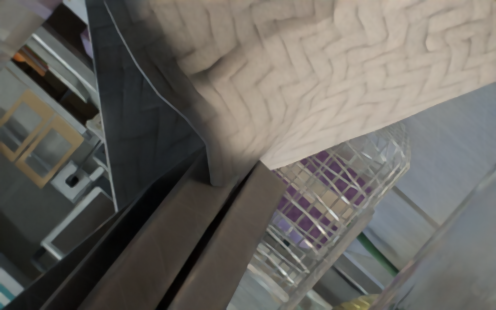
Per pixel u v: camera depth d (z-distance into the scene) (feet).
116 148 0.468
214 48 0.402
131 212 0.428
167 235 0.355
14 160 12.539
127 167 0.471
